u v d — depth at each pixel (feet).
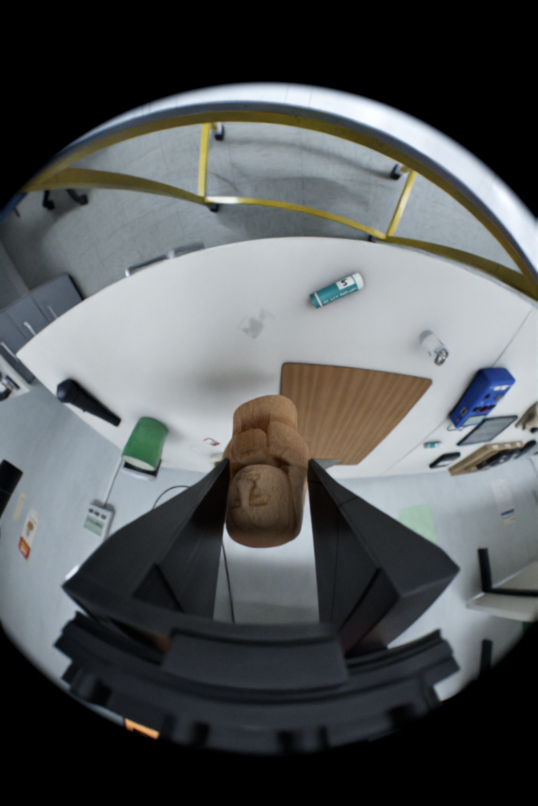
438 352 0.439
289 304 0.502
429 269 0.313
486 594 0.654
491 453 1.117
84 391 0.930
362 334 0.550
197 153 0.901
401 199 0.933
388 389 0.730
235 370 0.751
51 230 1.138
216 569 0.219
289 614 1.159
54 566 1.263
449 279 0.310
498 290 0.251
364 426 0.989
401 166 0.671
